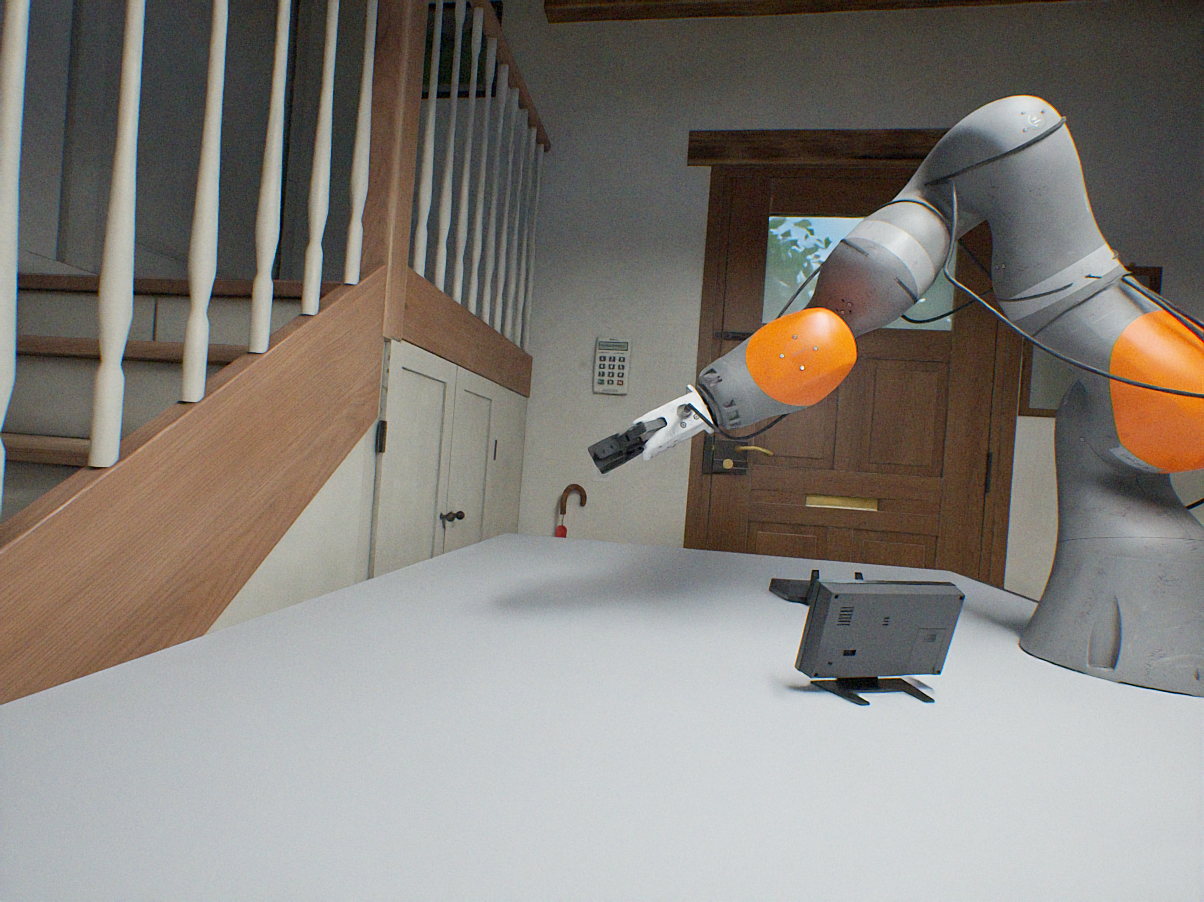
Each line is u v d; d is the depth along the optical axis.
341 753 0.447
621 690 0.618
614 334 2.444
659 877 0.335
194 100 1.941
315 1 2.501
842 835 0.388
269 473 0.978
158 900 0.294
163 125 1.840
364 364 1.234
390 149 1.293
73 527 0.671
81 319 1.419
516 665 0.671
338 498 1.192
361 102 1.188
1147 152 2.168
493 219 1.942
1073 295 0.799
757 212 2.367
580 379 2.462
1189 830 0.427
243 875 0.314
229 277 2.140
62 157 1.578
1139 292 0.786
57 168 1.568
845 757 0.500
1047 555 2.199
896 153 2.283
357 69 2.625
